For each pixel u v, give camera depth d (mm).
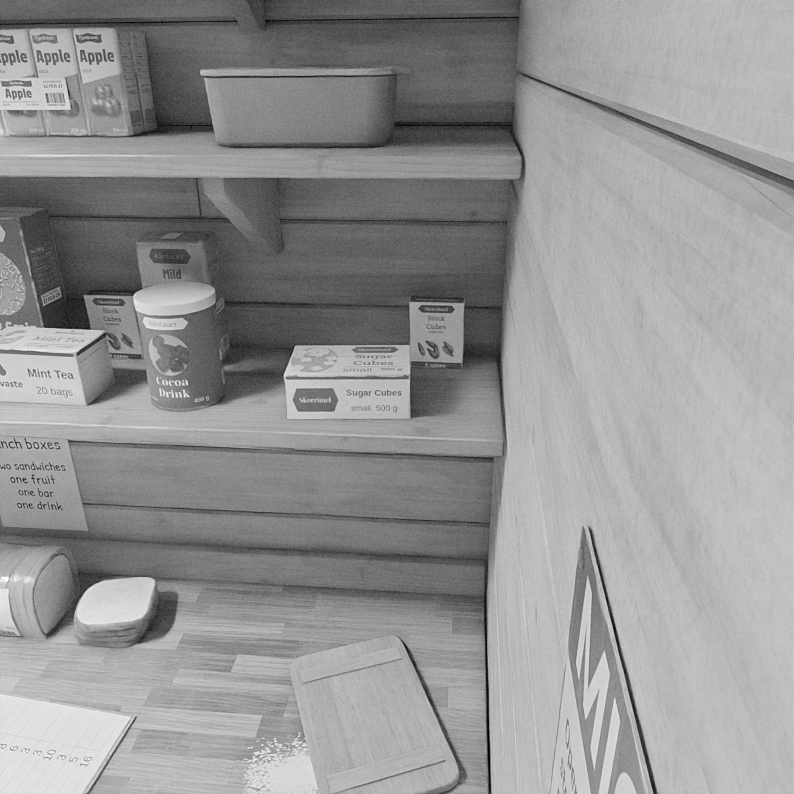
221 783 861
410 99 868
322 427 801
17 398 863
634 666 204
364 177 669
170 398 833
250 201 808
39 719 940
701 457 154
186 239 890
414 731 907
